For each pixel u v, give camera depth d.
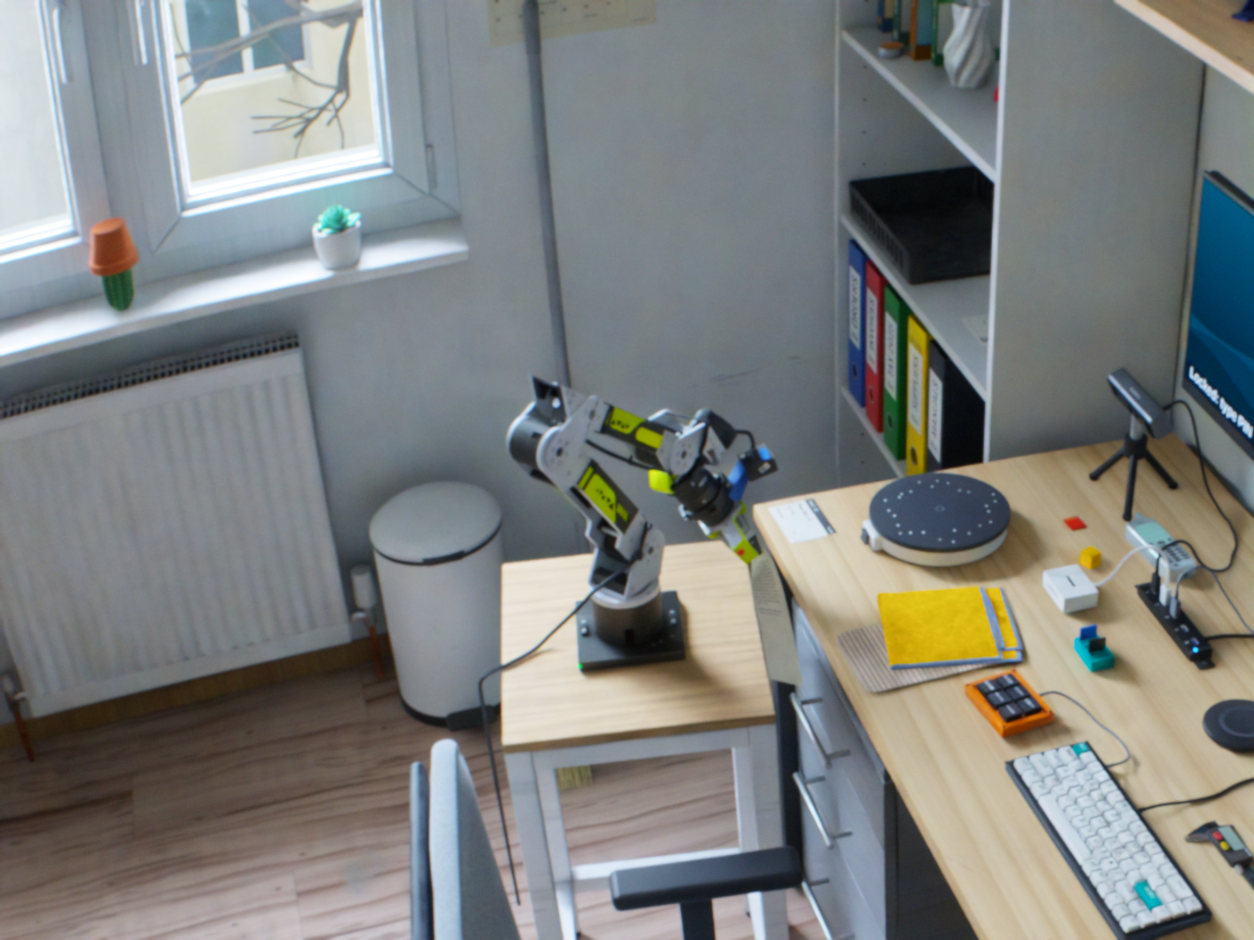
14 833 3.066
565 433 2.098
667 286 3.313
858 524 2.620
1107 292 2.726
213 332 2.969
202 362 2.921
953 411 3.025
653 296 3.313
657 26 2.984
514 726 2.264
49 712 3.133
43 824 3.091
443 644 3.254
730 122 3.158
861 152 3.241
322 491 3.139
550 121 3.013
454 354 3.212
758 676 2.368
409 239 2.974
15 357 2.675
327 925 2.960
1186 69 2.535
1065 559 2.579
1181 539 2.636
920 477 2.656
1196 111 2.587
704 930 2.212
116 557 3.018
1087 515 2.670
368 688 3.453
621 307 3.300
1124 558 2.476
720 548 2.590
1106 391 2.840
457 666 3.292
